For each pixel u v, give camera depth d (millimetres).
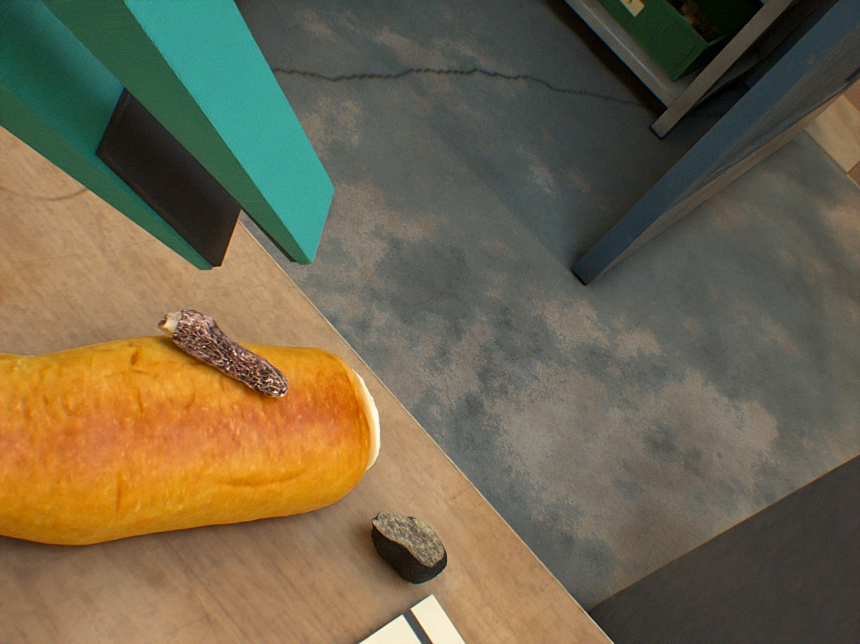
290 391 446
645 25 2260
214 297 523
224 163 152
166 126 146
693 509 1750
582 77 2284
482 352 1712
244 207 162
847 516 1094
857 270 2400
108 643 412
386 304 1669
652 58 2281
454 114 2006
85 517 395
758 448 1910
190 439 414
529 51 2241
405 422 538
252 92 153
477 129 2015
